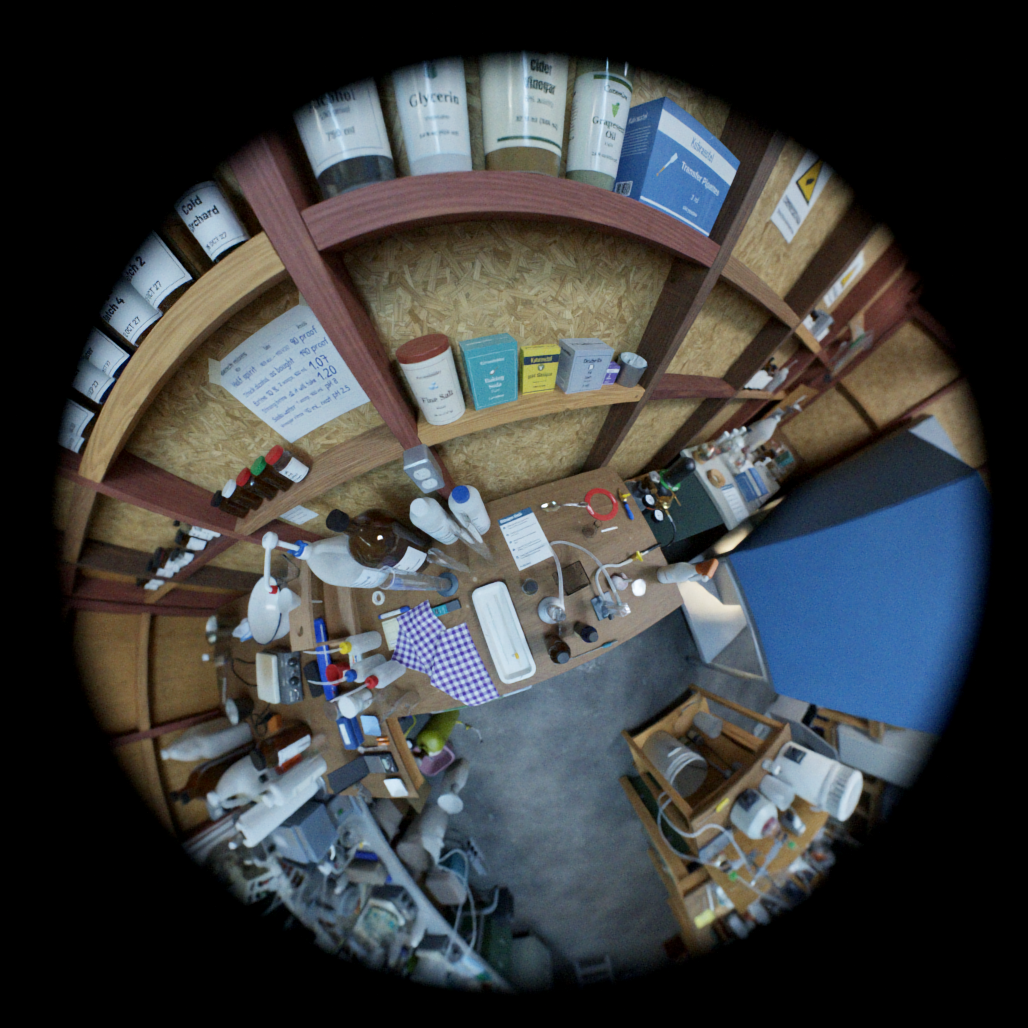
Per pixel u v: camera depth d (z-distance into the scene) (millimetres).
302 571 407
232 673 346
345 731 336
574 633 525
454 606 536
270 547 236
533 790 818
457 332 245
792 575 434
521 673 472
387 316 180
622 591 568
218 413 126
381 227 64
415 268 139
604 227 105
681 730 848
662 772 588
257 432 198
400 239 101
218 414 127
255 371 130
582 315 266
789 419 956
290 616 357
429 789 762
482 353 245
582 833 619
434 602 553
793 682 378
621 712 1048
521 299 222
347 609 517
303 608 370
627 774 833
